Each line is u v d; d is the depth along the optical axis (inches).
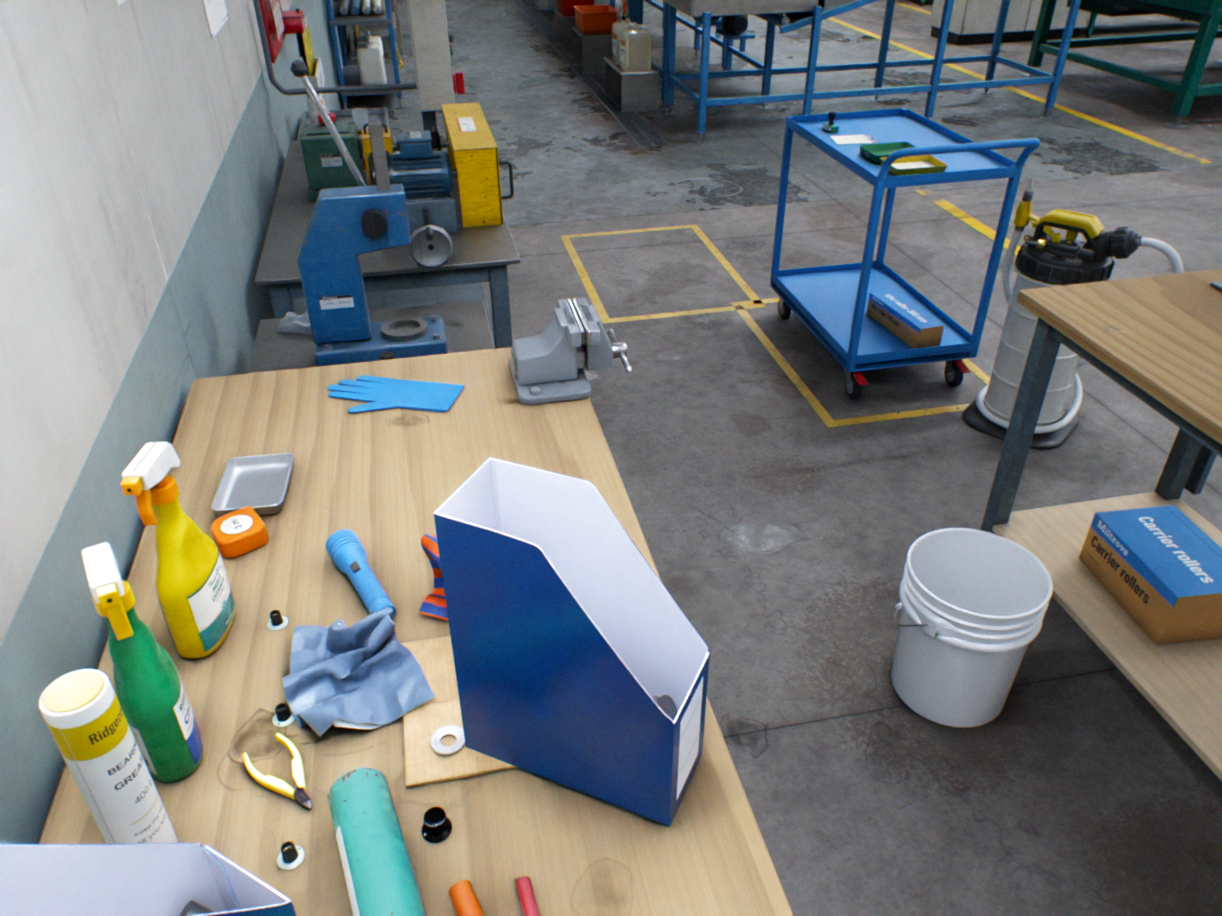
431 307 92.71
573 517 35.54
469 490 34.75
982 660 79.66
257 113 118.80
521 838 36.37
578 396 64.51
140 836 33.98
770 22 248.08
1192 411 66.25
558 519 35.92
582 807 37.50
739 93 294.65
